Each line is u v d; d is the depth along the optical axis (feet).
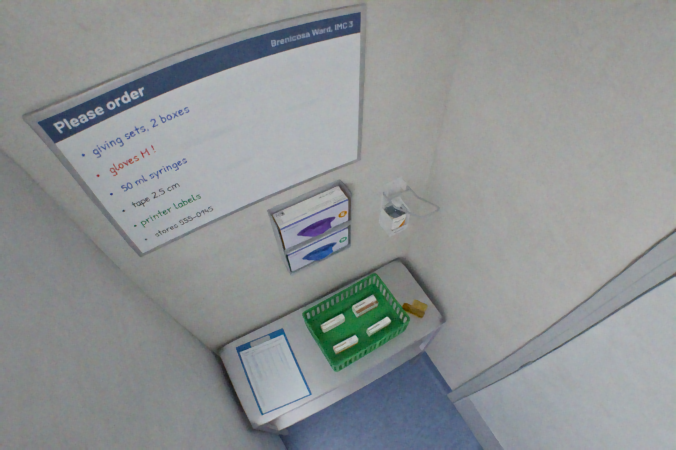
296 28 1.929
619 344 2.402
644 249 1.980
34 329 1.266
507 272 3.605
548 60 2.050
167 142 2.086
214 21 1.681
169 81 1.779
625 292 2.200
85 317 1.766
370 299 5.011
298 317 5.062
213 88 1.975
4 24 1.215
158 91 1.787
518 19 2.081
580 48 1.800
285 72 2.153
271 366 4.655
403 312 4.671
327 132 2.781
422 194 4.496
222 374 4.700
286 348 4.797
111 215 2.238
